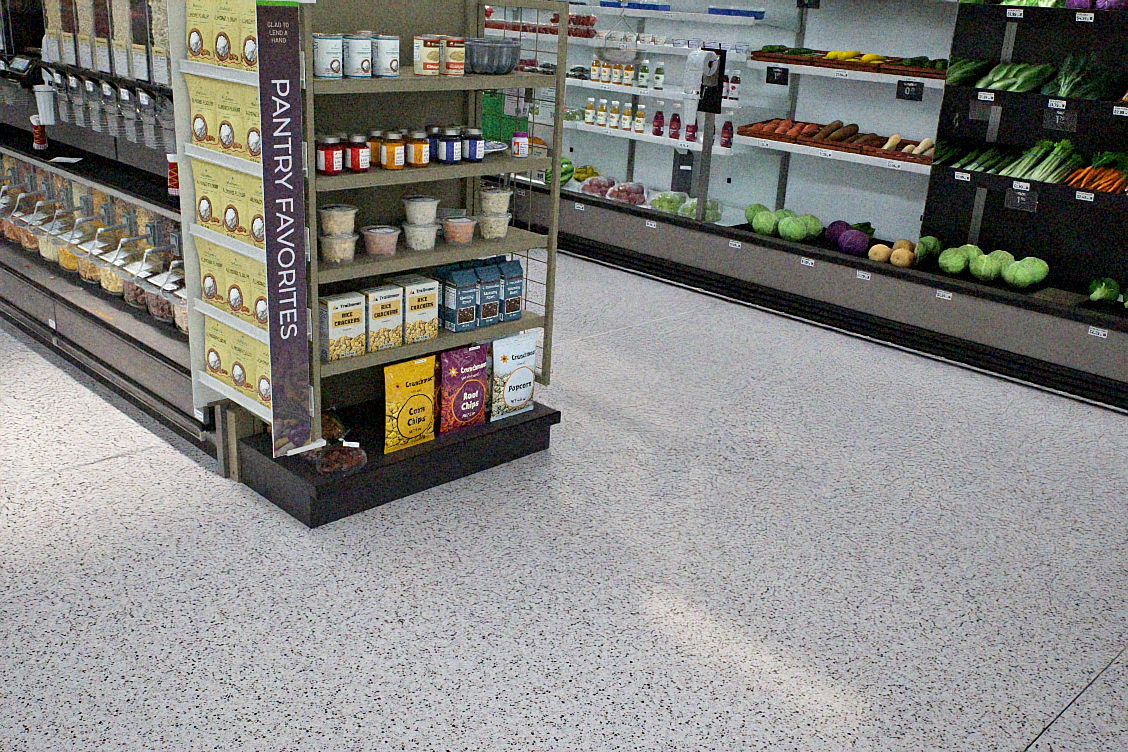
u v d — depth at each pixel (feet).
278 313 9.677
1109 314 15.847
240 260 10.053
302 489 10.600
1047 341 15.594
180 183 10.325
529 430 12.303
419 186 12.271
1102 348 15.069
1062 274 17.851
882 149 17.780
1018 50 17.635
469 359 11.620
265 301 9.826
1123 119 15.260
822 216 20.849
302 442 10.251
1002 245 18.467
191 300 10.737
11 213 15.342
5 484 11.224
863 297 17.576
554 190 11.781
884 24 19.177
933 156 16.977
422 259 10.799
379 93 11.557
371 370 12.512
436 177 10.640
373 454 11.194
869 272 17.408
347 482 10.637
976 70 17.194
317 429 10.407
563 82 11.420
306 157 9.485
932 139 18.973
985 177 16.606
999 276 17.608
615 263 21.356
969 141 17.700
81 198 14.767
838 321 17.894
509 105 12.608
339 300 10.313
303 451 10.273
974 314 16.294
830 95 20.210
